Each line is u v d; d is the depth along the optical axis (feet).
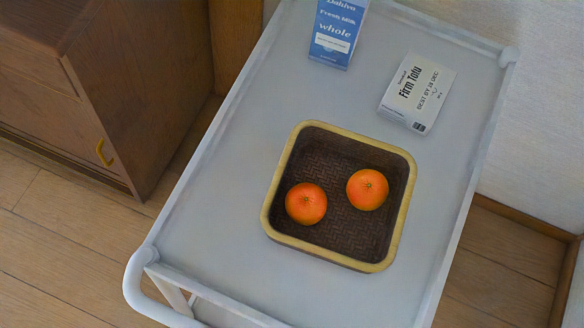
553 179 4.771
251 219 2.889
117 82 3.652
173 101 4.813
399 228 2.713
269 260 2.812
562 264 5.509
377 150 2.939
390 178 3.004
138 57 3.795
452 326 5.215
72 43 2.923
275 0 4.271
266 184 2.970
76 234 5.303
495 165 4.962
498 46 3.337
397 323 2.735
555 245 5.600
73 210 5.392
